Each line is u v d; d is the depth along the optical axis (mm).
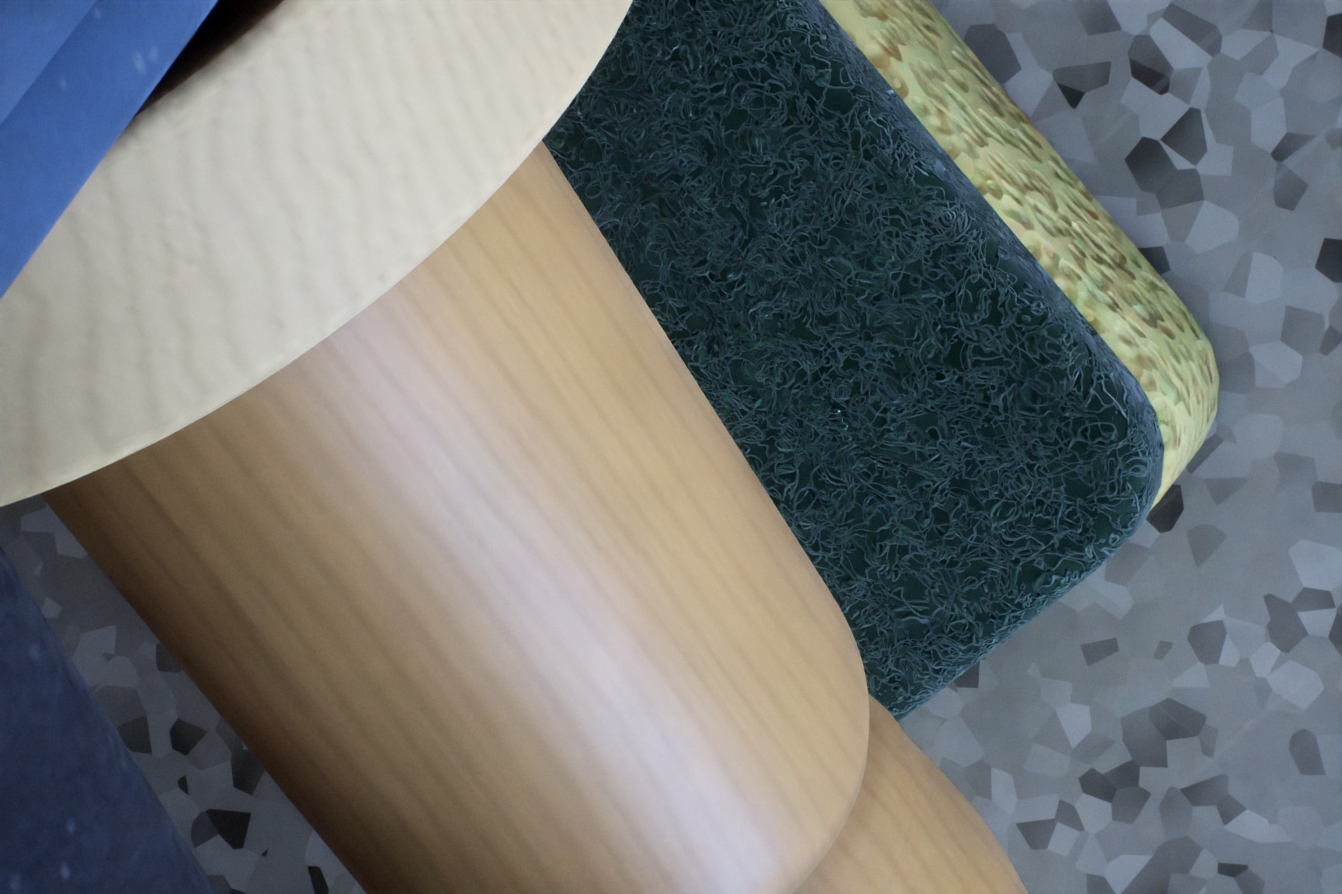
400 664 137
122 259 116
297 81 116
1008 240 261
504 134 120
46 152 90
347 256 118
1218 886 296
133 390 118
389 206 119
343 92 117
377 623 136
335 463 132
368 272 119
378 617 136
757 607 144
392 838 144
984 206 261
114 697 319
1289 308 285
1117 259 278
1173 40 283
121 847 76
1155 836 297
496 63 120
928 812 155
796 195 260
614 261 142
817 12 261
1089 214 280
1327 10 280
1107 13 284
